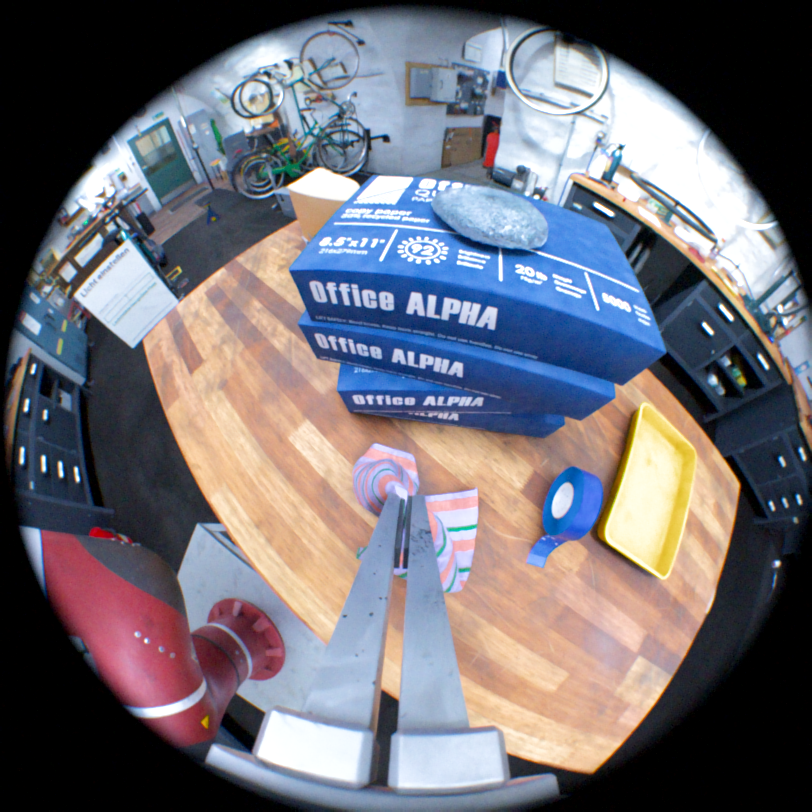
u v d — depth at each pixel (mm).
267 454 351
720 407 1124
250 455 349
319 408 379
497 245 162
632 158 864
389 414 365
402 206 196
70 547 85
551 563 300
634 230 968
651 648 222
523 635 261
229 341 429
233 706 631
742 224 433
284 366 407
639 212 871
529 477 346
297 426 368
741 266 749
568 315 150
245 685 316
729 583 805
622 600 268
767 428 719
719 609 742
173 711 77
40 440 544
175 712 78
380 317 198
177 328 450
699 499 321
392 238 172
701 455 356
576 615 267
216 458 344
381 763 564
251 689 314
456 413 328
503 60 1434
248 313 456
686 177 671
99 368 1406
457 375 236
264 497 327
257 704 297
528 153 1422
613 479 343
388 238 172
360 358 249
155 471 1109
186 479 1110
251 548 298
